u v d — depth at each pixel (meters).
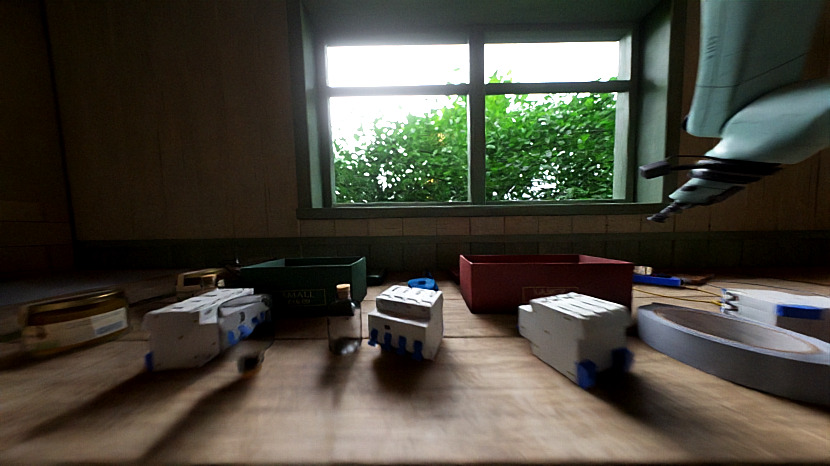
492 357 0.191
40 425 0.129
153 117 0.584
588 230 0.596
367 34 0.640
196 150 0.589
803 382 0.137
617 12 0.605
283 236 0.603
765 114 0.209
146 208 0.600
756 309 0.208
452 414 0.133
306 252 0.606
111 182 0.596
